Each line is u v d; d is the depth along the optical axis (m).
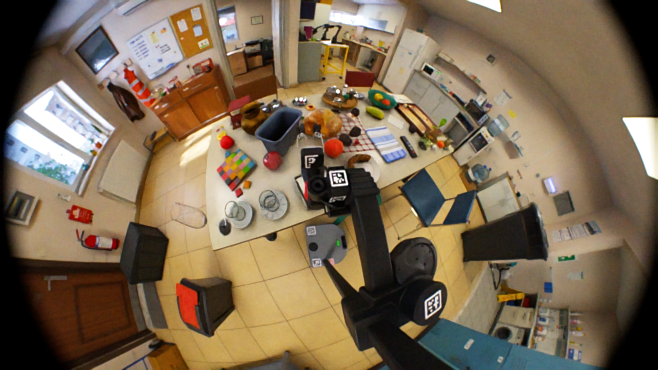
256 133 0.453
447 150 0.860
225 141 0.500
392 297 0.156
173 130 1.038
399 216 1.343
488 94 1.004
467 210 0.568
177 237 0.769
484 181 1.663
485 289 0.927
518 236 0.473
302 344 0.620
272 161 0.487
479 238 1.004
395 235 1.248
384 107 0.833
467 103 1.360
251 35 1.772
